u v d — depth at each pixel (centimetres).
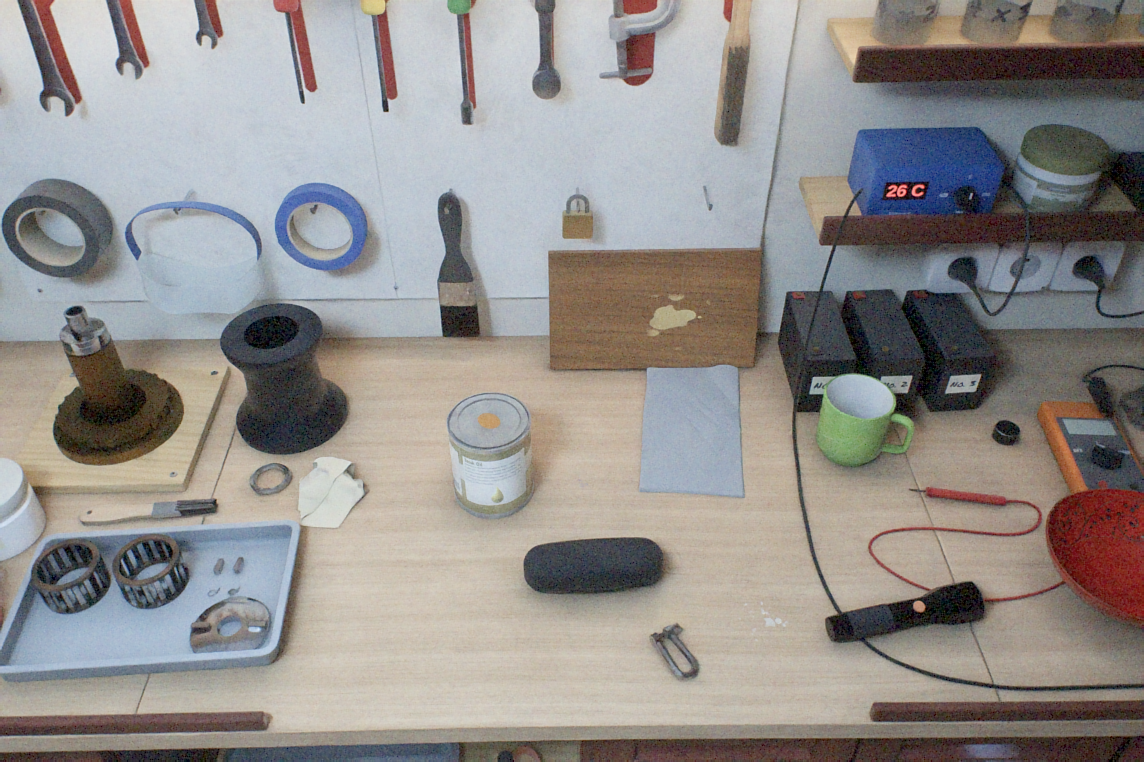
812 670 103.5
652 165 125.5
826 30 116.0
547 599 110.2
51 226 130.6
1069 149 117.1
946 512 119.6
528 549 115.4
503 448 111.5
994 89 121.2
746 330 136.8
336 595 110.8
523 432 114.0
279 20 113.0
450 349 143.1
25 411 133.8
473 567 113.5
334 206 123.7
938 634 106.8
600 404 134.1
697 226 131.6
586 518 118.9
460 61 112.1
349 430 130.6
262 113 120.4
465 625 107.7
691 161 125.2
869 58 103.7
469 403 117.0
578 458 126.4
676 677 102.9
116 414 125.8
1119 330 145.5
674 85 118.6
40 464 124.3
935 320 132.4
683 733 100.2
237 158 124.3
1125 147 126.6
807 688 102.0
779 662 104.2
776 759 108.9
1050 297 142.1
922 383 134.2
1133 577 111.7
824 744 106.6
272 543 115.9
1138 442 128.4
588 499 121.2
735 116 116.8
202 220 130.2
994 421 131.3
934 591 106.8
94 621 108.2
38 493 122.6
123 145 123.0
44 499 122.0
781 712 100.0
